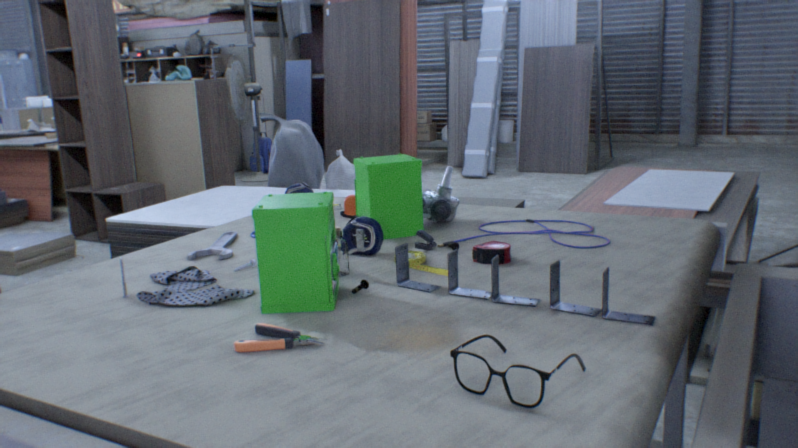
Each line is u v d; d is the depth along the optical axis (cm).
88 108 550.1
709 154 896.4
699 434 97.1
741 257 270.8
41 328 121.9
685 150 941.6
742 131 979.4
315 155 708.5
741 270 167.8
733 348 124.5
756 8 939.6
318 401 90.9
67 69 569.3
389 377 96.9
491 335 99.7
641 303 121.0
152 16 972.0
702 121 1003.8
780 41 936.2
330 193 132.1
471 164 792.8
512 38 1111.9
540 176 788.7
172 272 147.4
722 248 178.9
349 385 95.0
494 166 818.0
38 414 95.5
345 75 864.5
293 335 110.8
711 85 988.1
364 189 173.4
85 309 130.9
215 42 925.3
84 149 588.4
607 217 185.5
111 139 571.0
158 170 643.4
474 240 168.1
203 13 914.1
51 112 1178.3
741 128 981.3
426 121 1173.3
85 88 546.5
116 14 1512.5
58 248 513.1
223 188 544.7
